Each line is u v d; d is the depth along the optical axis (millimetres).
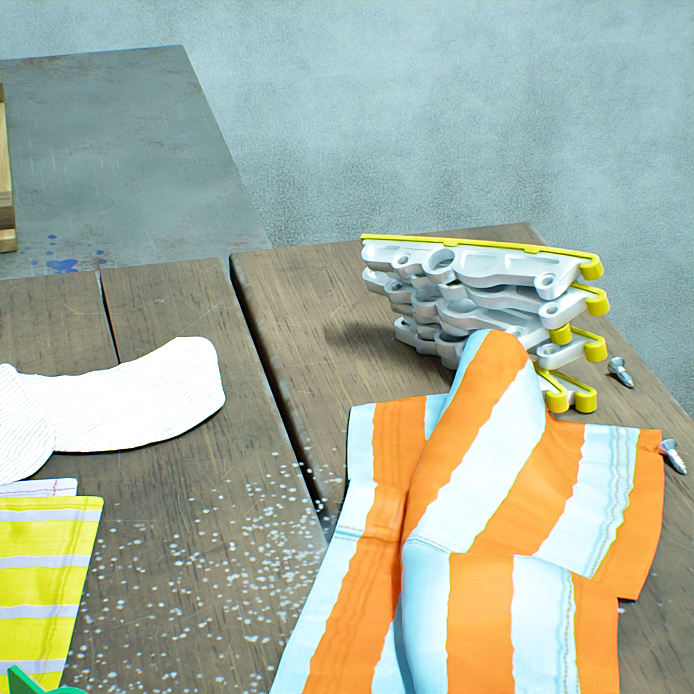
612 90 2092
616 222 2172
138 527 716
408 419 789
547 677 600
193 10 1943
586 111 2097
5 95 1528
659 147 2139
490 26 2024
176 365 824
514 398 742
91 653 638
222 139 1403
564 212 2150
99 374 836
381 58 2014
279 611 659
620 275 2206
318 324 891
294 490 739
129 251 1194
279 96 2008
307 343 871
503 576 635
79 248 1201
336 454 767
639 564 676
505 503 700
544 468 718
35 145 1403
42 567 685
